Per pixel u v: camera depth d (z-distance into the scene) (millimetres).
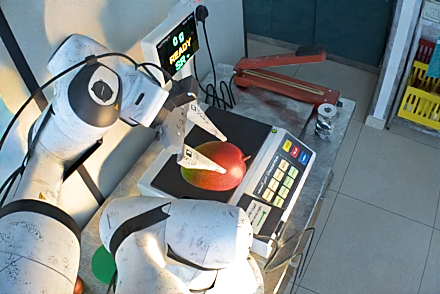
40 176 488
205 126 728
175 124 642
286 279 1378
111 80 511
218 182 725
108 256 848
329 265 1731
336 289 1645
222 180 724
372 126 2281
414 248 1719
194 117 709
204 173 717
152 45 762
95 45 539
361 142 2212
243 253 541
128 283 457
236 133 1008
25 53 660
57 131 490
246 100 1209
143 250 497
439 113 1967
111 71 522
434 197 1895
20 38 636
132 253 494
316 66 2725
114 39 884
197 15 1100
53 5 678
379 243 1769
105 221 559
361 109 2394
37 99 729
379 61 2465
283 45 2888
